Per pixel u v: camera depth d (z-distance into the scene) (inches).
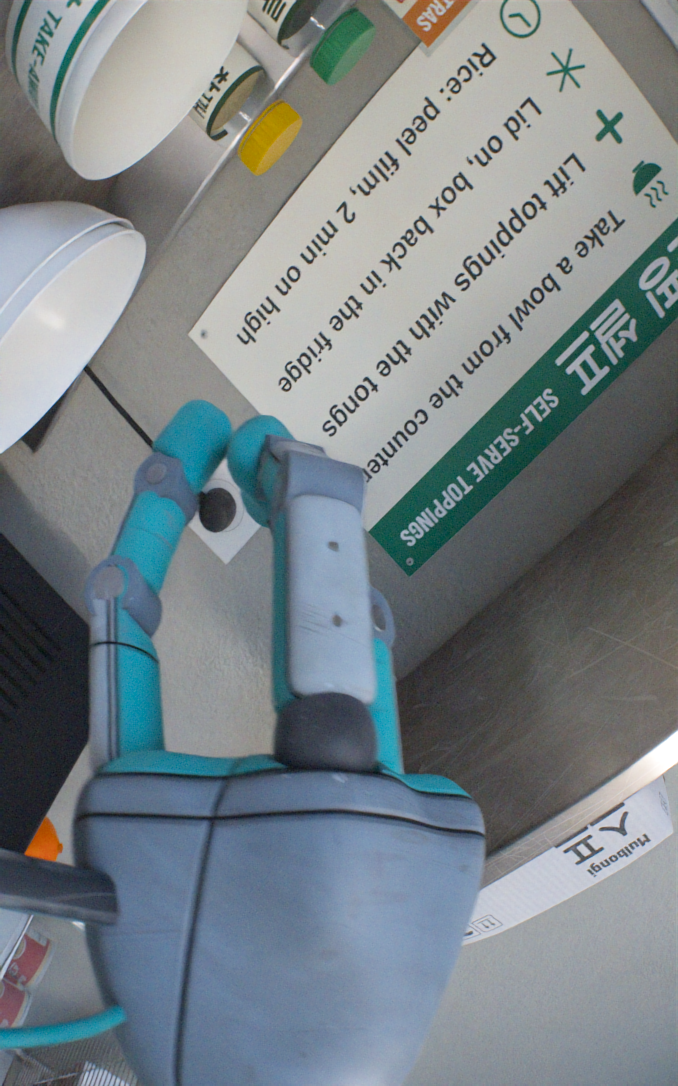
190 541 27.07
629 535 20.65
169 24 13.62
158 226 21.16
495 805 17.63
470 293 21.29
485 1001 38.12
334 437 24.14
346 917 3.62
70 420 25.70
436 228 20.60
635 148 18.35
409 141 19.58
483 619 25.52
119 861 3.84
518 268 20.67
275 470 5.91
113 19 9.40
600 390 21.81
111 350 24.22
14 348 19.13
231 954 3.62
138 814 3.93
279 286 22.20
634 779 14.67
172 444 7.34
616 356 21.23
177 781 4.09
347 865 3.67
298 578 4.69
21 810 18.67
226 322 23.00
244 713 30.40
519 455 23.27
